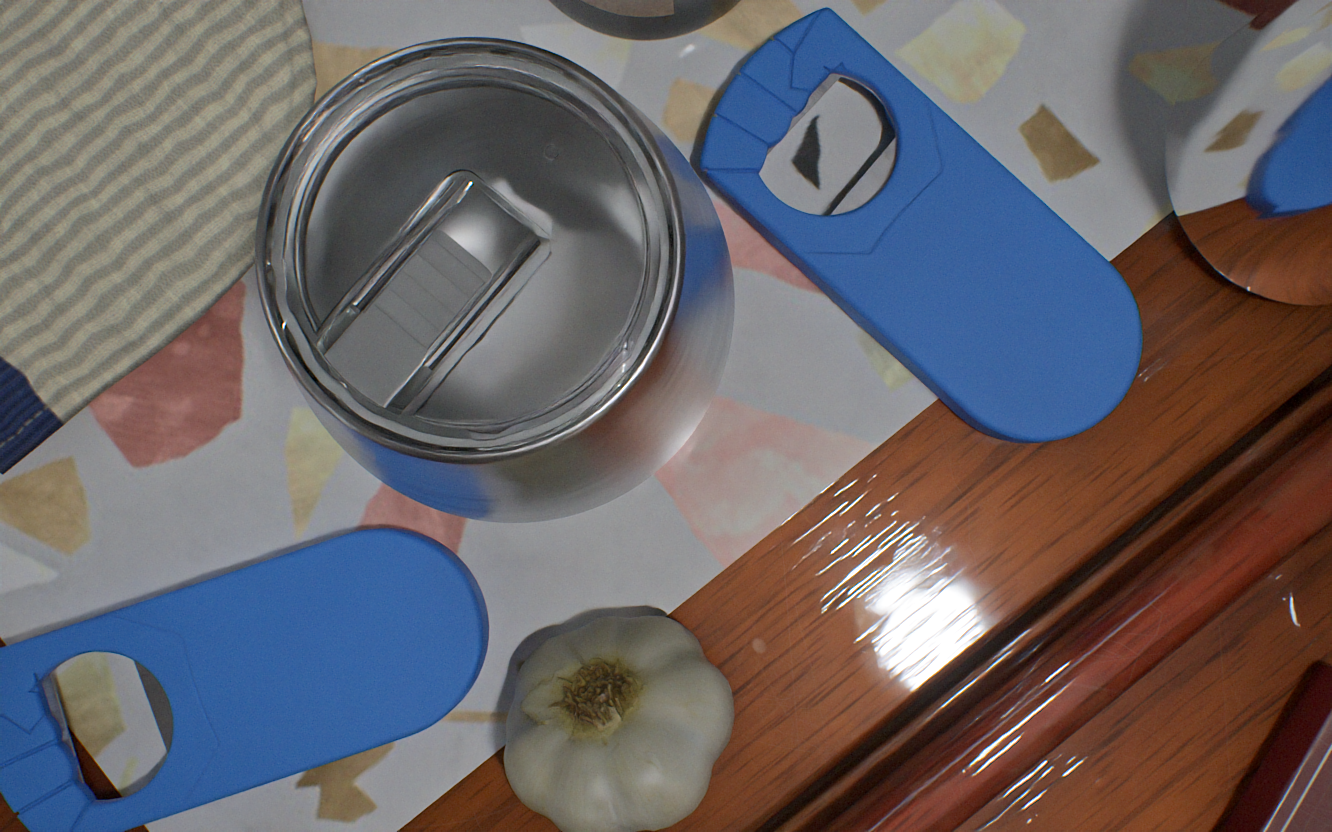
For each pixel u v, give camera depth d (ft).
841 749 1.179
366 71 0.834
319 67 1.207
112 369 1.170
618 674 1.088
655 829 1.069
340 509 1.188
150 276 1.169
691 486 1.188
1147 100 1.203
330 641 1.139
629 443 0.907
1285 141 0.957
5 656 1.140
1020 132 1.202
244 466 1.190
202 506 1.188
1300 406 1.196
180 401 1.193
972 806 1.108
